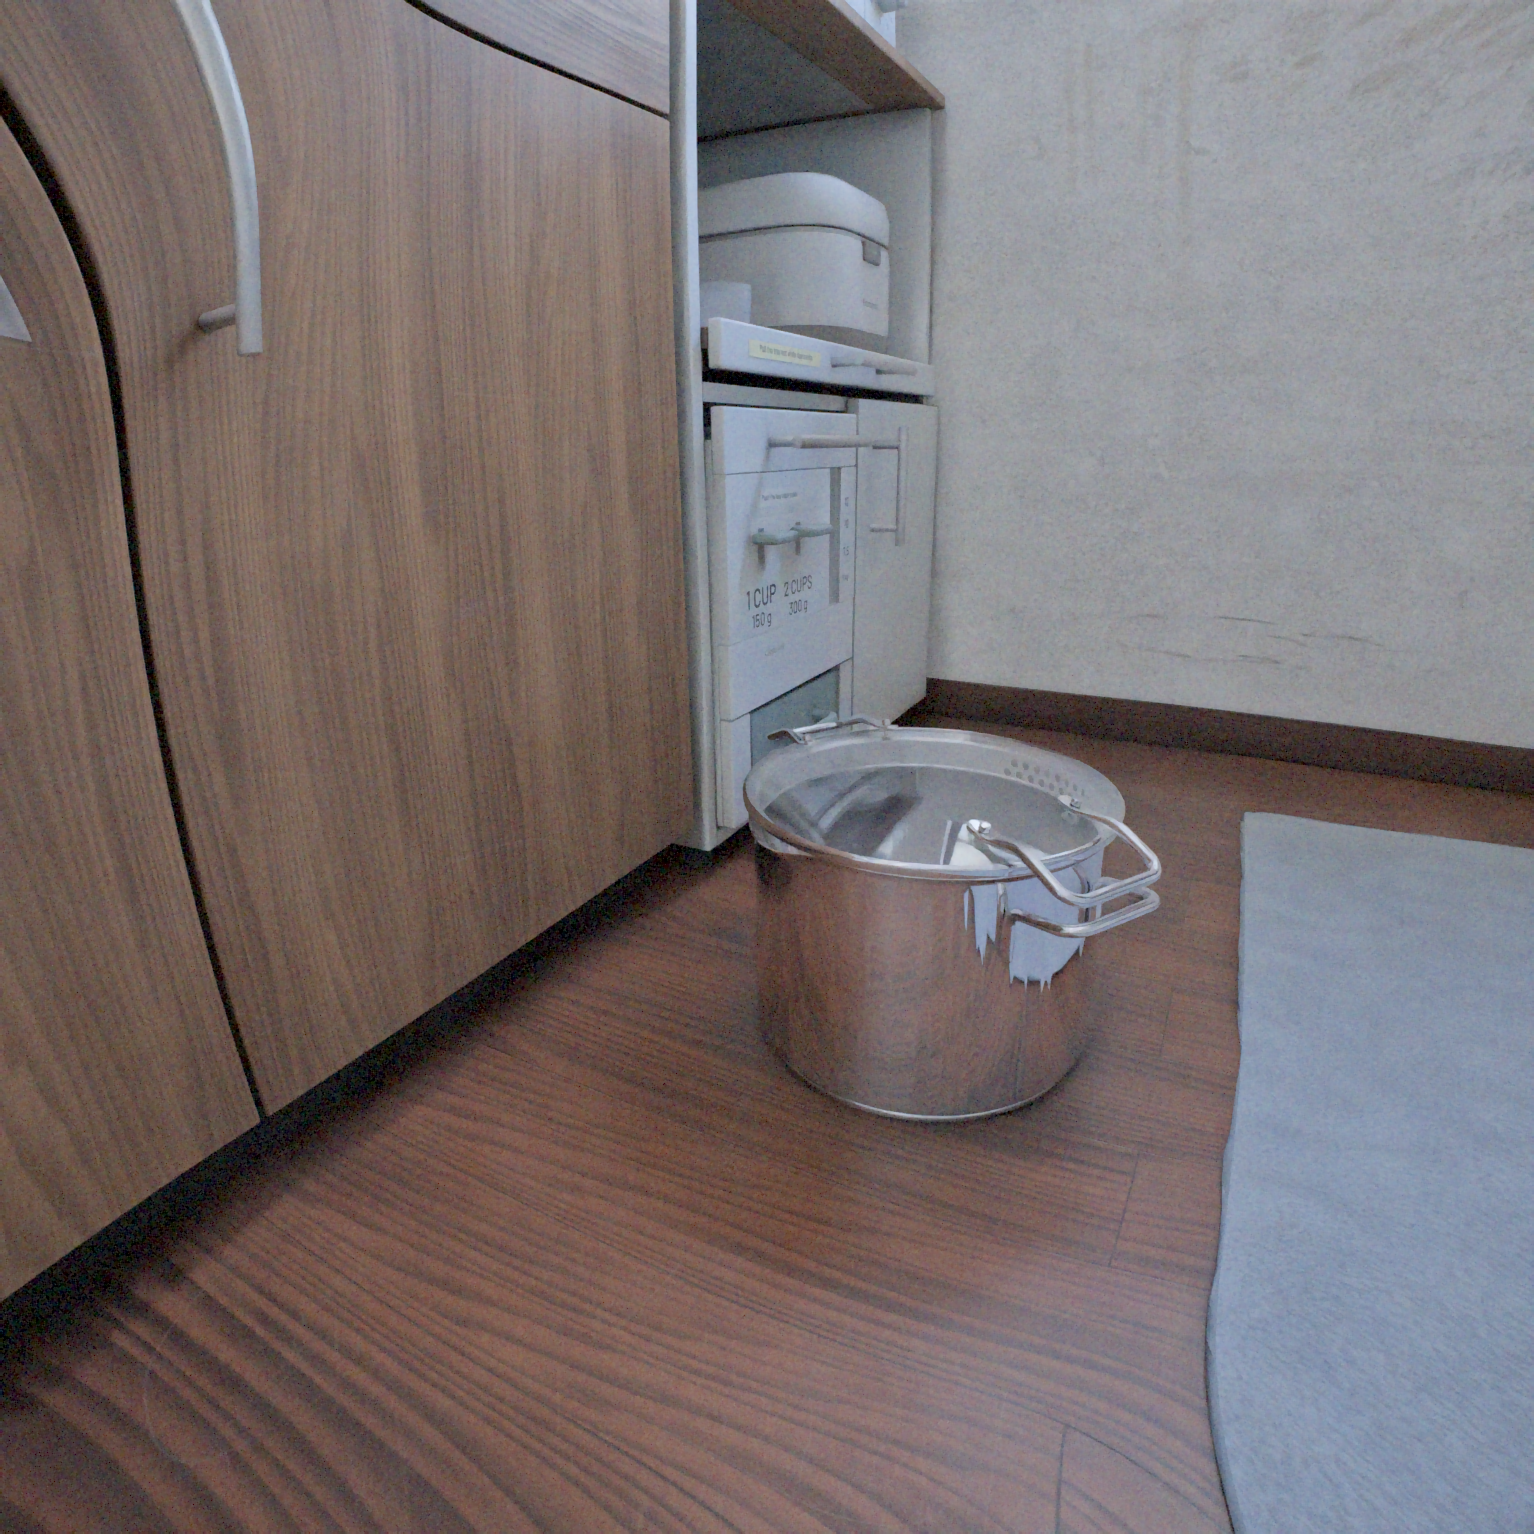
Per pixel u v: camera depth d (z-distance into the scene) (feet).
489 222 1.724
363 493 1.569
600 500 2.154
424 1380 1.231
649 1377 1.262
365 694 1.630
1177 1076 1.933
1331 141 3.152
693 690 2.699
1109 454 3.899
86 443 1.113
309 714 1.529
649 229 2.181
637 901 2.739
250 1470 1.157
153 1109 1.299
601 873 2.348
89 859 1.188
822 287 3.267
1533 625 3.250
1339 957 2.327
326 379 1.464
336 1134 1.767
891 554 3.812
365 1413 1.189
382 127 1.445
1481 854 2.854
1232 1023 2.105
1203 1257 1.435
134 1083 1.269
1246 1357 1.241
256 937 1.476
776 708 3.022
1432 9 3.012
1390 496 3.402
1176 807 3.398
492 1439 1.153
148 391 1.180
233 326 1.285
